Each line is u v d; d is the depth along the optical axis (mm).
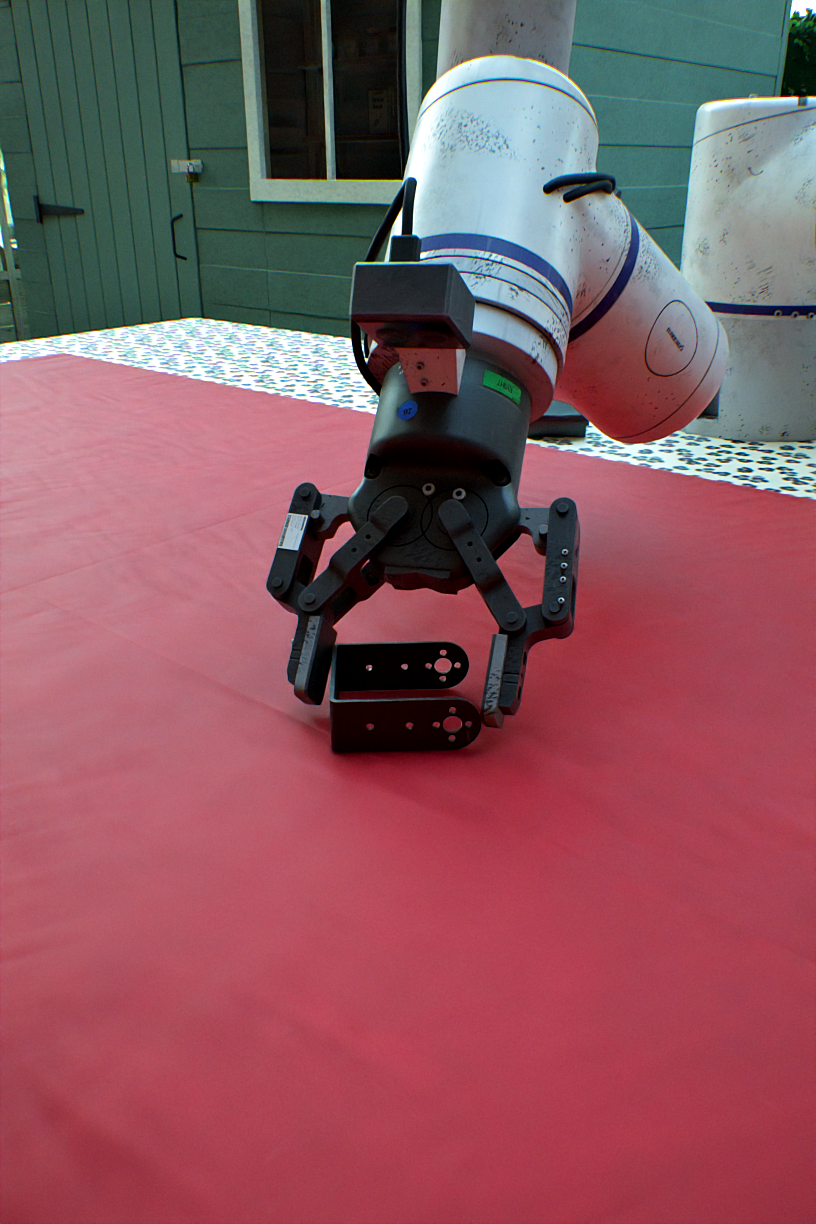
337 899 343
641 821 383
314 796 399
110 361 1304
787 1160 252
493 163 474
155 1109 267
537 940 324
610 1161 252
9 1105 268
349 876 354
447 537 452
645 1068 278
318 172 5085
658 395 589
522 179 473
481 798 397
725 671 496
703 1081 274
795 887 348
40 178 3780
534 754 427
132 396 1100
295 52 4831
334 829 379
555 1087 273
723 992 304
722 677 491
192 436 935
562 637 444
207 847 369
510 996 303
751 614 559
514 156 476
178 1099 270
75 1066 280
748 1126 261
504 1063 280
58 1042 287
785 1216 239
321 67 4691
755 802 394
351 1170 250
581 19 2615
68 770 417
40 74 3579
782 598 580
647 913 336
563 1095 270
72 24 3382
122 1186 247
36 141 3722
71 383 1167
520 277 459
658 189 3161
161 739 439
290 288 3122
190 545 665
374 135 4588
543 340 467
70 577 614
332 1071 278
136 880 352
